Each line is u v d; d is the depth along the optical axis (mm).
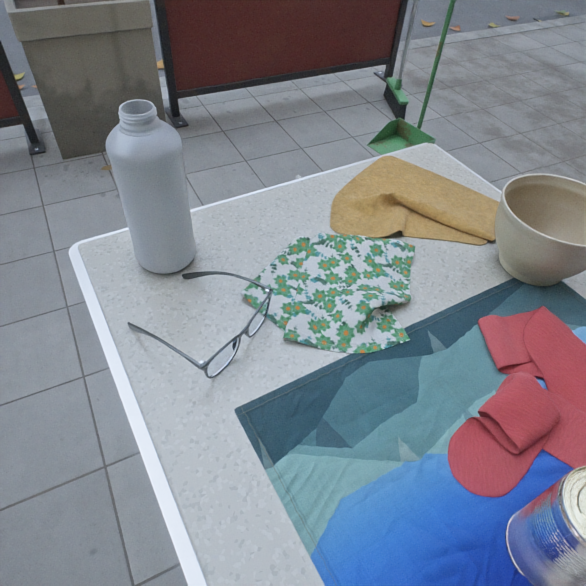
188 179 2065
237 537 430
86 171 2068
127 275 646
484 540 436
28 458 1201
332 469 476
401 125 2364
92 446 1231
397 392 540
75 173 2054
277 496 456
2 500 1130
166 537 1093
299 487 462
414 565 420
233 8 2187
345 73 2912
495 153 2346
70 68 1882
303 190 801
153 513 1127
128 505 1136
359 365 563
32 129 2140
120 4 1800
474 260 702
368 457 486
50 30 1756
